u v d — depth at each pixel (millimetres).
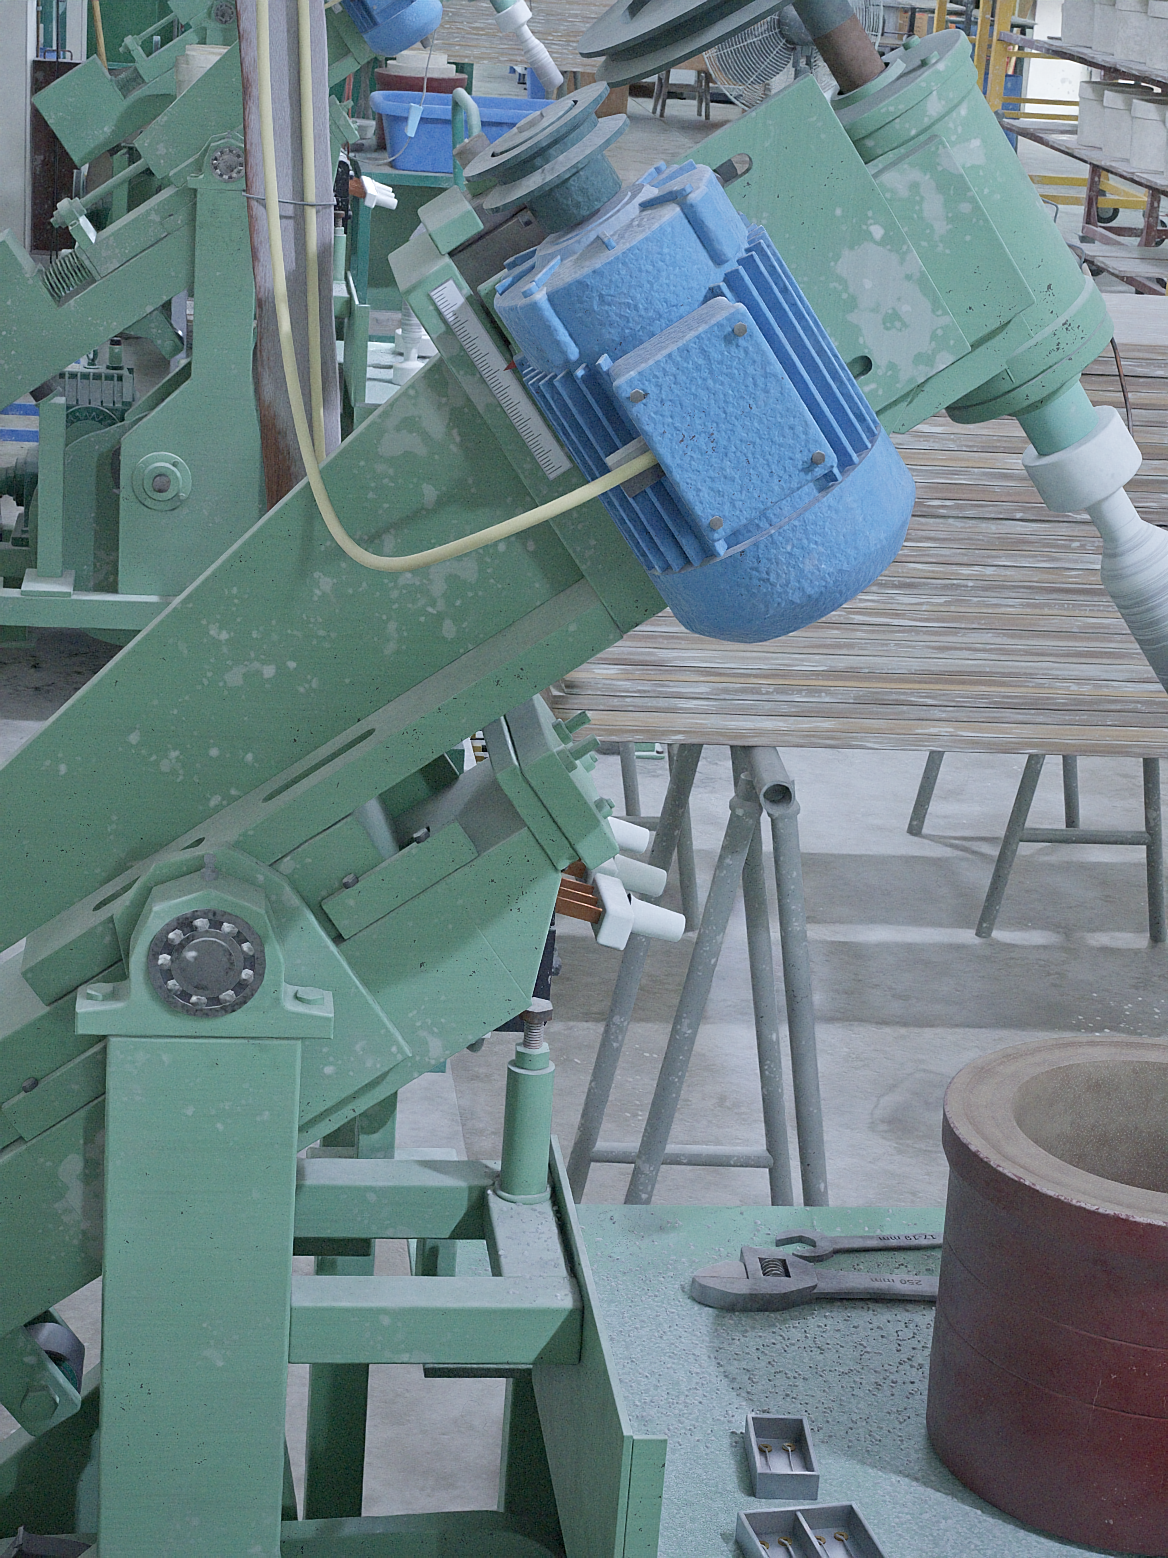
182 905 1478
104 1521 1586
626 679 2646
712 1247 2010
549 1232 1688
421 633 1566
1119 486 1564
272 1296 1554
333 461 1531
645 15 1507
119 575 4985
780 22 9745
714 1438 1770
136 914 1518
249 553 1541
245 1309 1555
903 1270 1998
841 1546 1663
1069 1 7947
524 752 1543
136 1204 1528
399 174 7749
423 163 7810
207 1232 1538
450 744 1531
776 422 1299
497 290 1375
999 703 2693
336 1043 1554
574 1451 1633
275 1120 1522
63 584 4987
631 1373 1839
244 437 4935
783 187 1448
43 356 4903
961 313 1488
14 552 5246
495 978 1566
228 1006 1496
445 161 7814
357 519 1542
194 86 4853
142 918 1498
